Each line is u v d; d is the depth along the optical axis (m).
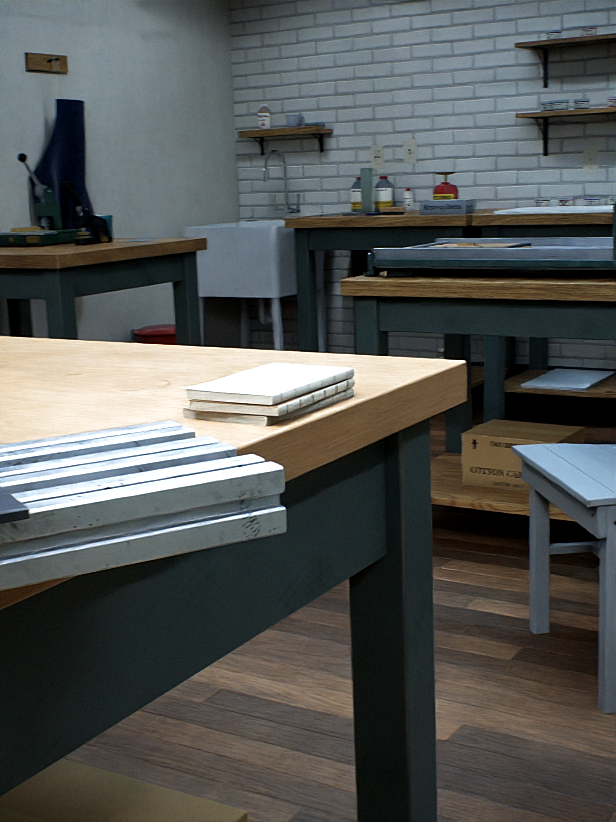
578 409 5.326
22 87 4.917
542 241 3.493
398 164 5.773
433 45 5.559
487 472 3.493
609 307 2.993
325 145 5.965
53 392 1.167
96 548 0.622
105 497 0.622
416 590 1.262
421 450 1.248
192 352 1.394
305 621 2.949
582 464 2.560
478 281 3.127
